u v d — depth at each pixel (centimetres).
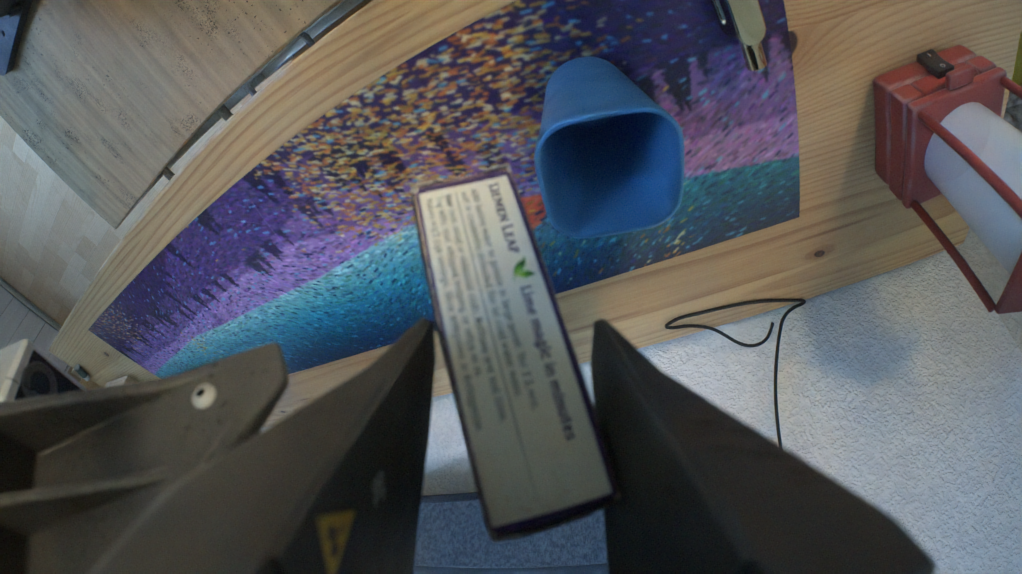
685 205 30.2
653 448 5.8
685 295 38.2
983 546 18.1
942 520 21.8
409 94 24.3
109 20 19.1
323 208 31.3
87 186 30.3
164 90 24.2
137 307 42.7
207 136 79.6
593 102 16.3
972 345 27.7
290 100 24.3
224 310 42.1
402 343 8.3
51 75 21.0
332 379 53.0
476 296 9.1
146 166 29.3
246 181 29.1
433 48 22.1
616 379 7.7
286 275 37.4
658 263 35.1
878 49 18.9
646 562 5.6
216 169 28.1
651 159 20.4
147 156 28.6
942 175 17.9
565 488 7.2
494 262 9.5
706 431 5.3
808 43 19.8
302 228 32.8
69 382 9.7
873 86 20.6
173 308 42.4
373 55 22.3
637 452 6.4
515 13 20.5
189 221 32.1
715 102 23.7
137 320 45.0
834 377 35.2
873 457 28.8
